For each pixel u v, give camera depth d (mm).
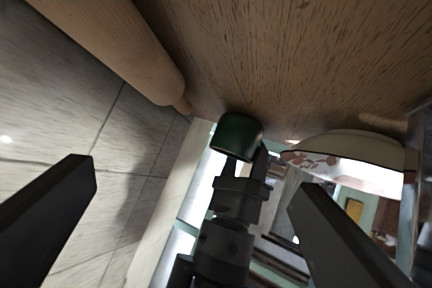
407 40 109
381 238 4098
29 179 201
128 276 468
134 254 440
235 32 152
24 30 163
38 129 194
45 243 57
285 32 134
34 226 51
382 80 143
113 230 347
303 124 273
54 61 188
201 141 617
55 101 200
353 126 225
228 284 252
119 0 136
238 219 289
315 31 125
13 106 172
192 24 163
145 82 199
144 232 449
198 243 289
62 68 196
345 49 129
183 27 171
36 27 169
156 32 195
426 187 134
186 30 173
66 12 121
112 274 388
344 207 557
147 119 333
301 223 83
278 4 117
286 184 5223
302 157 318
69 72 203
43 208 53
